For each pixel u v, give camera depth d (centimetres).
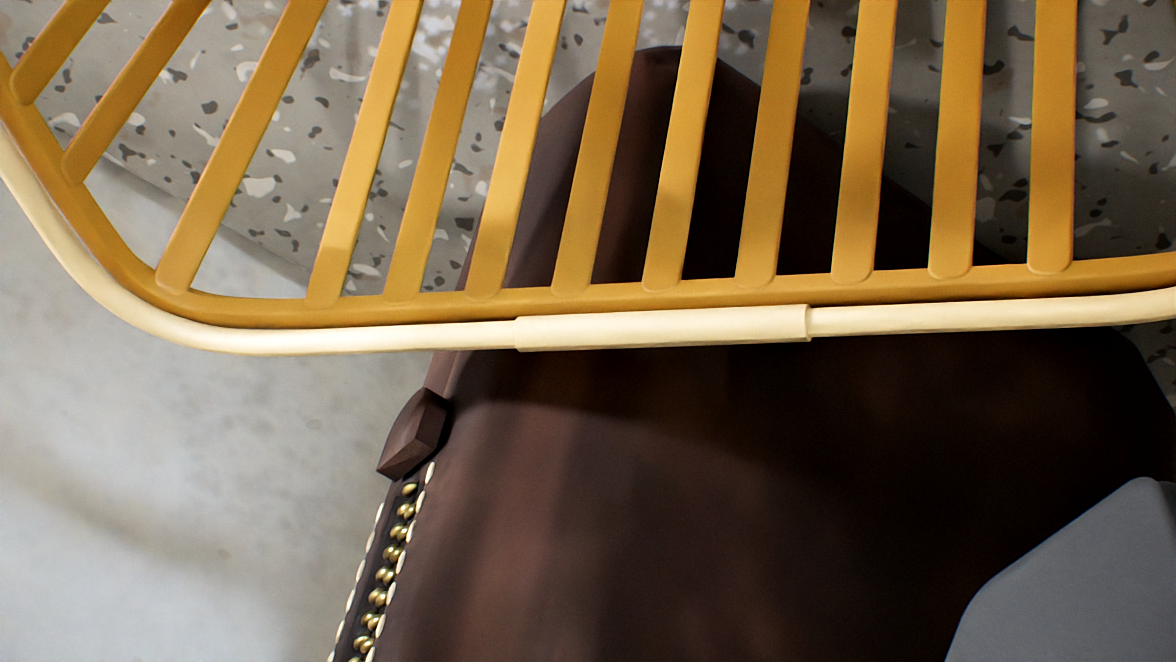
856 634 22.8
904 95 28.1
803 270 25.5
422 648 20.4
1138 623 8.3
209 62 30.5
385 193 32.0
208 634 30.1
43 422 30.4
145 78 22.5
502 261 21.7
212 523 31.1
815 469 23.8
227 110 31.3
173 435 31.6
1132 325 30.7
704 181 25.2
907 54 27.5
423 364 35.3
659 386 22.9
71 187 21.5
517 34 28.7
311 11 25.0
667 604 21.3
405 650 20.4
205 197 23.3
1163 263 19.0
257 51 30.1
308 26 24.9
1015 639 8.8
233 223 33.4
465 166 31.1
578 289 21.1
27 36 30.9
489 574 21.1
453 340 21.5
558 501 21.7
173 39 22.9
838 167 27.2
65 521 29.7
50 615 28.8
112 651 29.1
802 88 28.4
